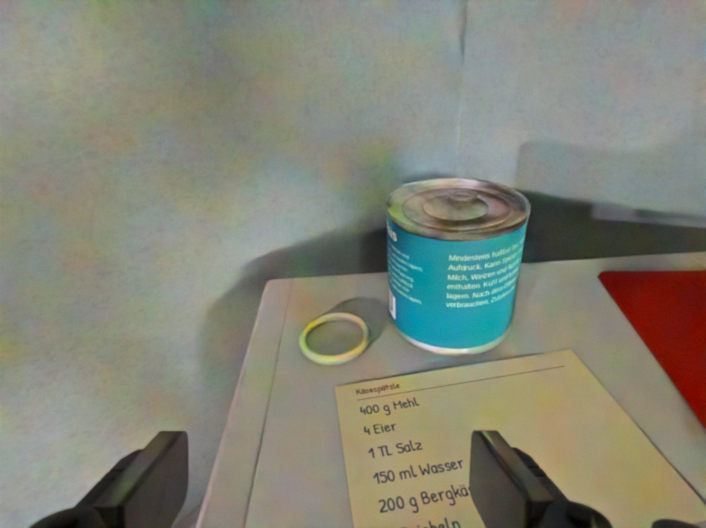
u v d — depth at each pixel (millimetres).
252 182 362
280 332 294
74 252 279
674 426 213
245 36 318
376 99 440
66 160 260
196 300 358
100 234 287
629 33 409
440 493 190
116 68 264
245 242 376
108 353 317
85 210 276
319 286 341
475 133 562
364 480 197
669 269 336
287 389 249
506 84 508
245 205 364
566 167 500
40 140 248
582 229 516
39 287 271
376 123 452
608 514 178
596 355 259
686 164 420
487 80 522
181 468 120
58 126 252
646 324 277
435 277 240
